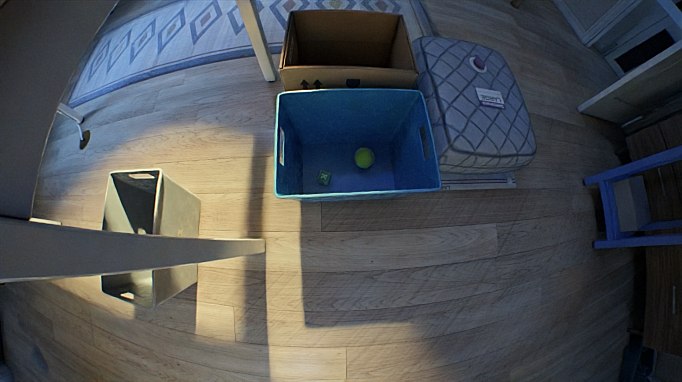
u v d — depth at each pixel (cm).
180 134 77.2
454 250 68.8
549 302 63.2
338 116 61.6
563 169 75.8
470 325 63.0
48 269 7.6
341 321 64.2
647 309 43.2
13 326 48.7
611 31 80.6
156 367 57.3
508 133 55.6
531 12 105.2
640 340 44.8
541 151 77.3
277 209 71.4
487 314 63.6
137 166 74.5
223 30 89.2
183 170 74.1
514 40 93.3
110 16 105.5
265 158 75.0
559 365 55.2
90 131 79.0
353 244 69.3
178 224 56.1
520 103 58.5
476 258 68.1
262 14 91.3
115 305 61.8
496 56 63.0
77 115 75.1
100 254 13.1
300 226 70.3
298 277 67.0
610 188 58.7
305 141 73.7
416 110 55.1
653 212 49.4
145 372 56.1
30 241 6.5
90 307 60.4
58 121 82.2
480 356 60.0
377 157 75.0
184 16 94.0
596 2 72.5
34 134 7.1
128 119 79.5
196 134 77.1
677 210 35.0
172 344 60.3
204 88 81.8
